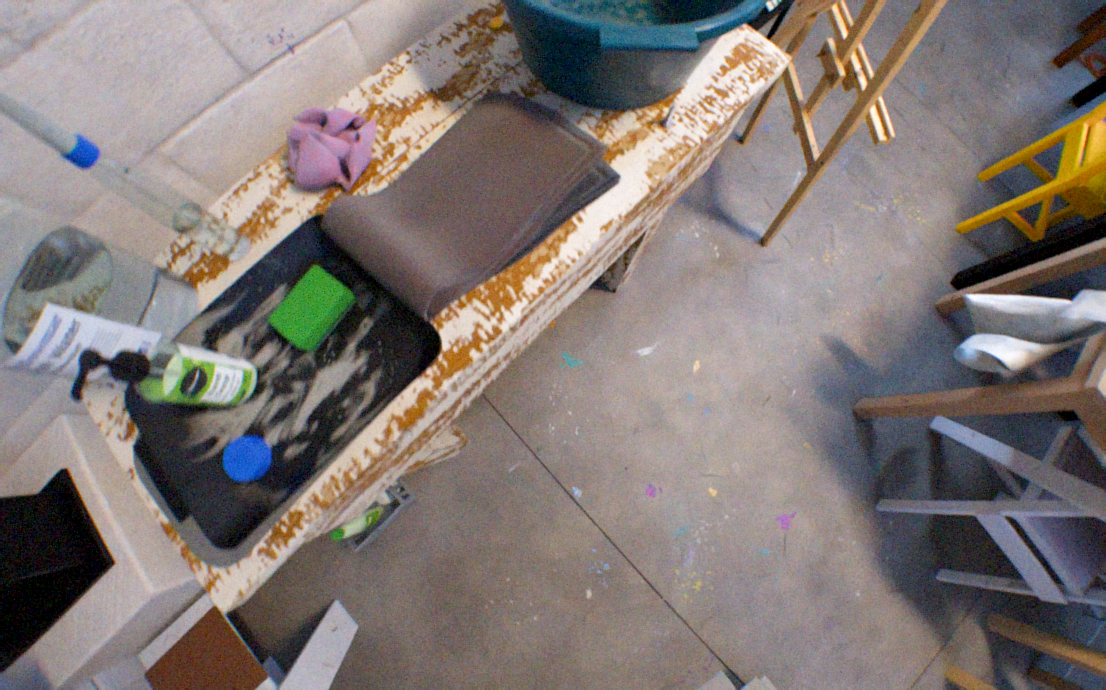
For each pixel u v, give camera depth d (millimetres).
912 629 1142
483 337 473
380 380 452
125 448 431
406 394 457
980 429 1285
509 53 562
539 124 480
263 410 441
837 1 695
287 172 512
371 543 1160
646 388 1282
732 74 567
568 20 371
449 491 1199
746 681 1106
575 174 483
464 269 432
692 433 1257
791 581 1171
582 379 1282
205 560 408
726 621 1143
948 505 997
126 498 712
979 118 1582
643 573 1167
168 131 519
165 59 447
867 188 1468
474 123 488
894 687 1102
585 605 1144
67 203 473
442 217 455
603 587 1156
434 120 534
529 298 485
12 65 329
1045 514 756
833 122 1528
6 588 574
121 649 703
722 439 1256
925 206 1464
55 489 641
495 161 474
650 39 366
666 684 1101
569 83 497
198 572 406
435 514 1184
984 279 1274
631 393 1277
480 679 1090
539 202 461
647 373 1292
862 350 1331
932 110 1573
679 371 1296
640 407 1269
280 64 571
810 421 1275
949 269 1411
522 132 478
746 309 1347
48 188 440
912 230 1438
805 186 1063
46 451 669
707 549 1186
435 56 558
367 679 1077
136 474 425
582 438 1244
